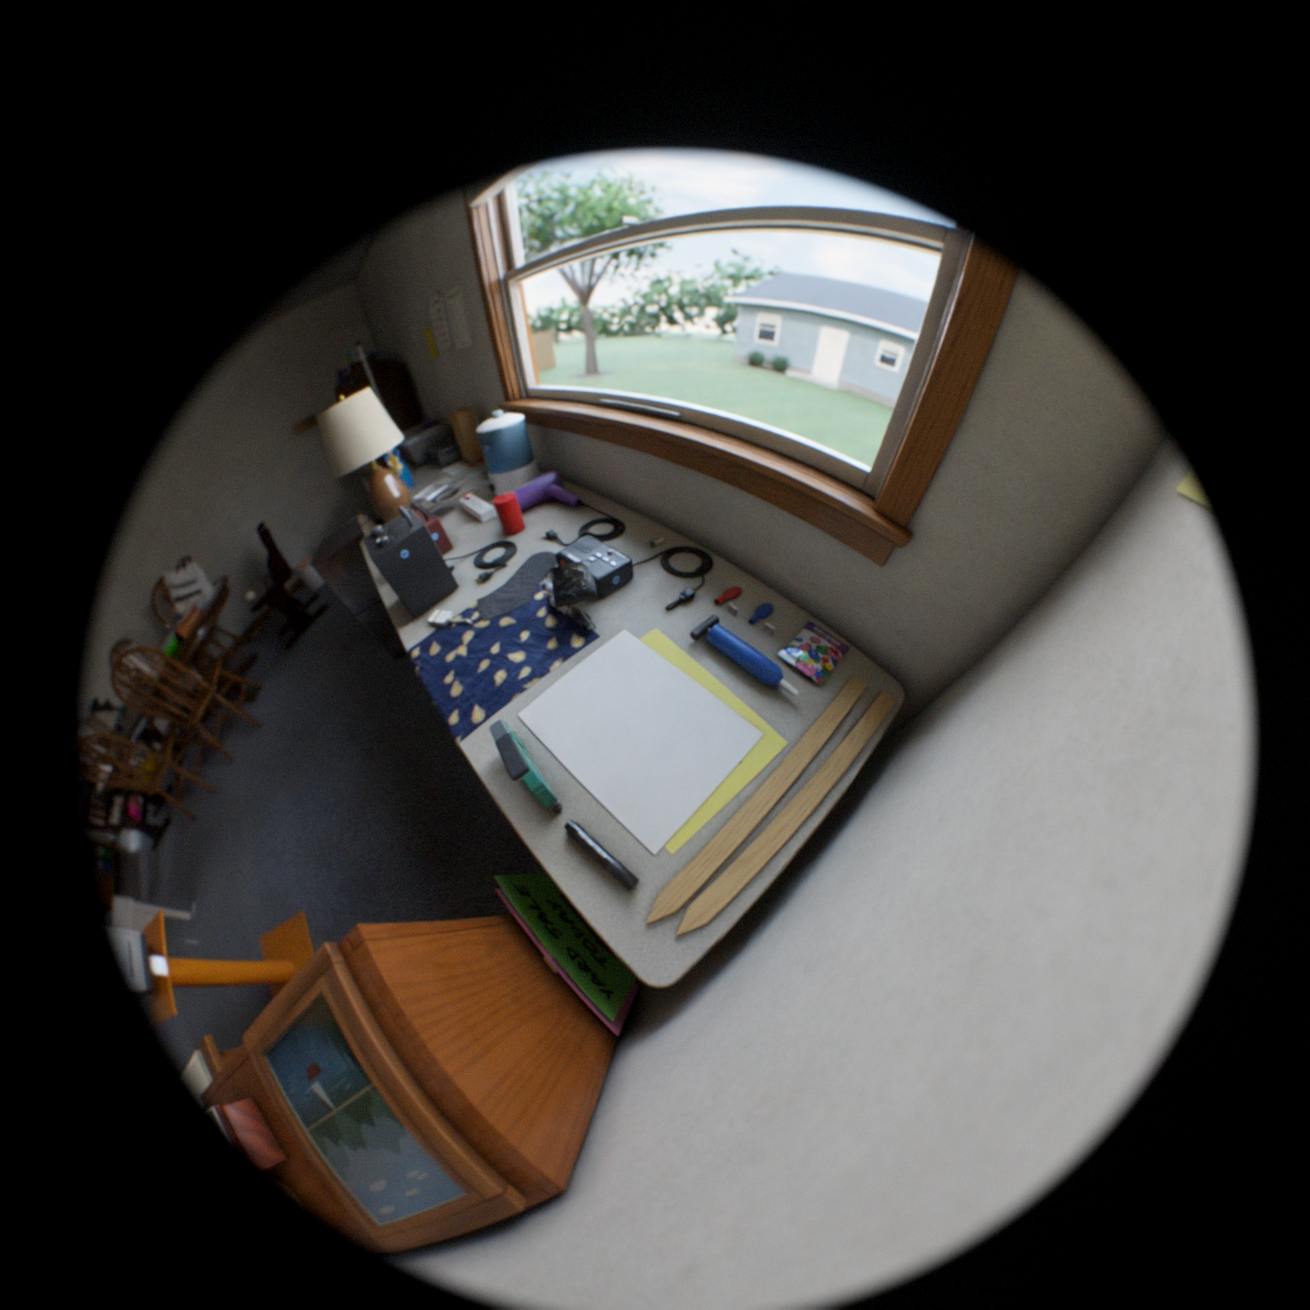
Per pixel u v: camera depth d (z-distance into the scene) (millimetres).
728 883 469
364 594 1205
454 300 543
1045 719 197
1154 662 85
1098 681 142
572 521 879
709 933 446
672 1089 244
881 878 303
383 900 1072
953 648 510
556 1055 319
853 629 675
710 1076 227
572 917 733
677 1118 192
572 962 564
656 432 610
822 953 282
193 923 796
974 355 167
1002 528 315
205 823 1097
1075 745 144
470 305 547
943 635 513
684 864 489
